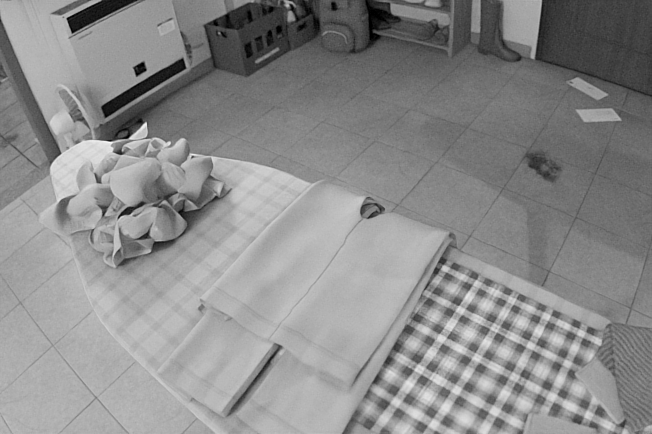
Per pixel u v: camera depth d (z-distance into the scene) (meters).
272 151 2.206
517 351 0.448
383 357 0.453
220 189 0.661
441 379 0.439
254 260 0.549
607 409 0.383
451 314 0.490
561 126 2.120
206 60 2.862
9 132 2.746
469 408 0.414
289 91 2.591
